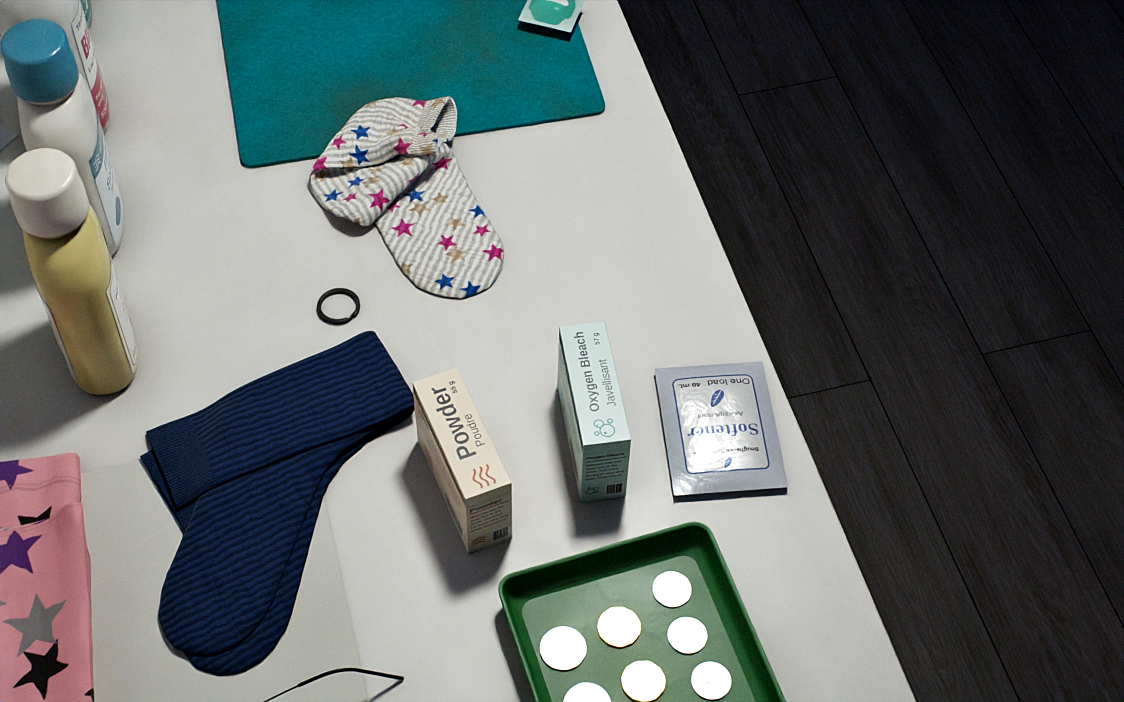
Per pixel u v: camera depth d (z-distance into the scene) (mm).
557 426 1078
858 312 2435
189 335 1116
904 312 2437
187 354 1107
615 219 1184
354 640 982
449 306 1135
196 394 1088
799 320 2424
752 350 1117
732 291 1147
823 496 1050
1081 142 2649
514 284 1147
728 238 2515
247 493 1029
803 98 2696
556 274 1153
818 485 1055
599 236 1175
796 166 2606
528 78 1262
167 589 994
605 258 1163
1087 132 2666
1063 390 2358
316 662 973
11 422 1072
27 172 965
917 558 2191
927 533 2214
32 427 1070
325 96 1247
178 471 1041
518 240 1171
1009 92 2713
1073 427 2320
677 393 1083
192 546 1010
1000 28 2804
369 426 1061
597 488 1033
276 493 1032
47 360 1102
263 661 973
